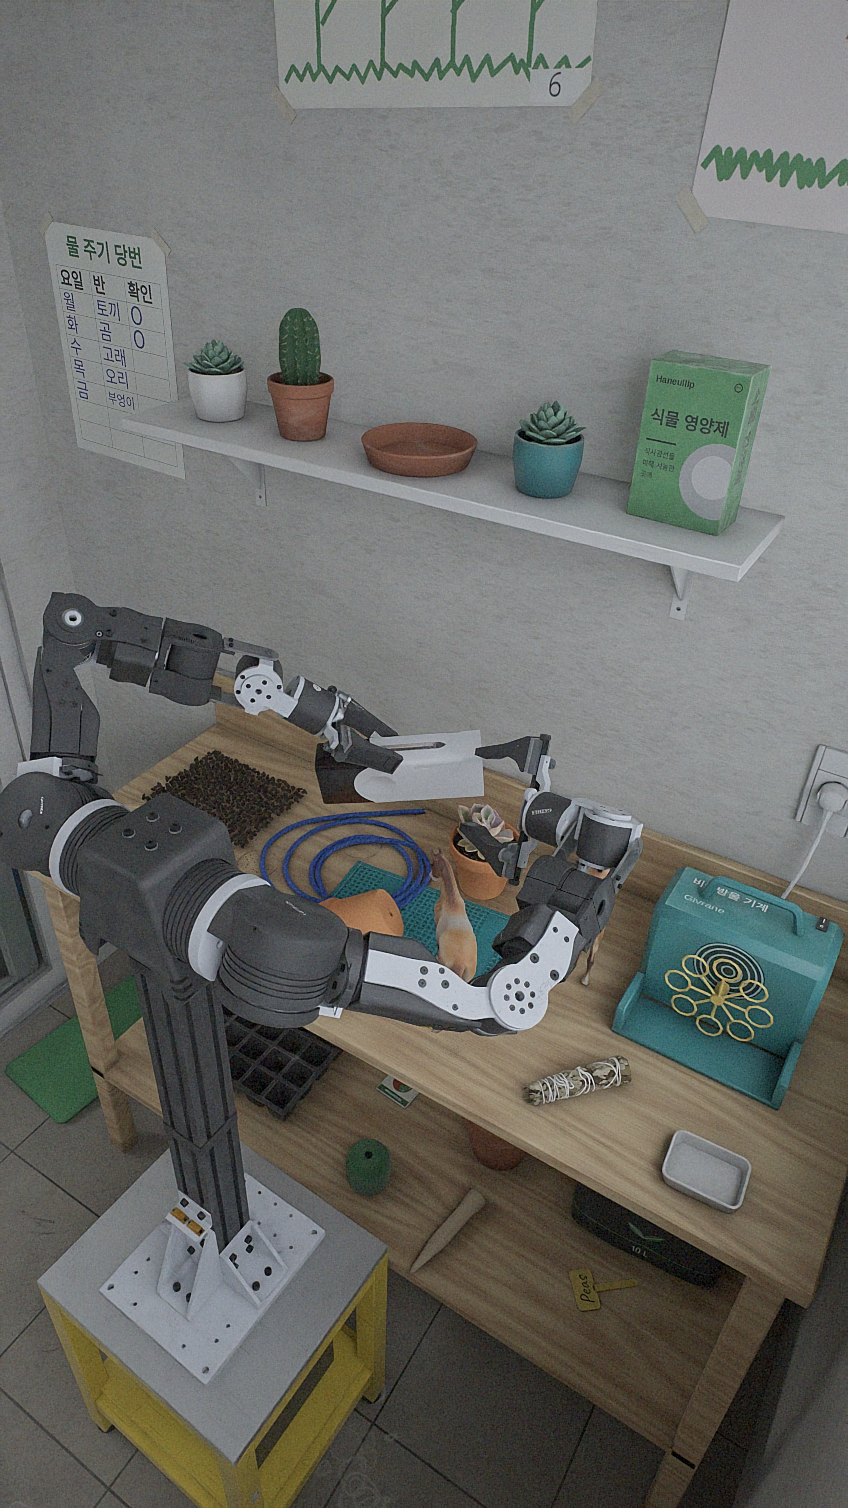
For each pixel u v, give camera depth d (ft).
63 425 5.600
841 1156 3.662
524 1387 5.328
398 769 3.880
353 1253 4.371
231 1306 4.136
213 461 5.094
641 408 3.735
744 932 3.860
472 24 3.401
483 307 3.884
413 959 2.825
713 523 3.425
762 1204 3.494
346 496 4.725
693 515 3.455
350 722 3.970
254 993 2.667
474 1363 5.422
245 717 5.842
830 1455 3.105
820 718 3.948
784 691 3.976
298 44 3.772
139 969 3.179
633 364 3.671
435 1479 4.963
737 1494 4.884
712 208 3.273
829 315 3.242
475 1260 5.023
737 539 3.423
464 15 3.401
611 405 3.793
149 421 4.431
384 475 3.894
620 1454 5.076
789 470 3.550
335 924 2.781
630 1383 4.561
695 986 4.063
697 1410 4.073
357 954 2.766
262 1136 5.584
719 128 3.152
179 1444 4.640
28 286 5.212
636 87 3.228
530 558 4.328
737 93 3.080
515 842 3.631
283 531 5.063
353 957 2.757
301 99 3.873
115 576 6.015
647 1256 4.984
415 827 5.233
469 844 4.655
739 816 4.385
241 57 3.930
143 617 3.459
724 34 3.025
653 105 3.226
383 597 4.908
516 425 4.054
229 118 4.090
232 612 5.585
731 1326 3.654
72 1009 7.415
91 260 4.876
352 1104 5.776
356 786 3.960
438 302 3.978
